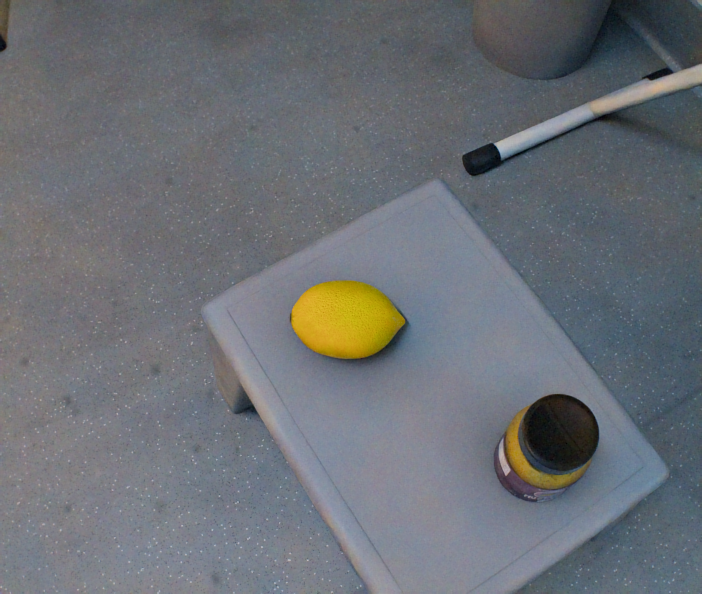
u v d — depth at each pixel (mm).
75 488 732
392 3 1017
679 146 902
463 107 931
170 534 712
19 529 714
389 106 934
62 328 811
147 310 818
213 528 714
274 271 586
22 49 1005
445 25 996
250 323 566
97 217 873
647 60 967
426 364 549
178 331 806
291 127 922
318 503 511
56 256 851
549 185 877
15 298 828
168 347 798
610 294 814
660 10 938
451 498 506
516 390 539
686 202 865
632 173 884
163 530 713
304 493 728
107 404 771
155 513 721
